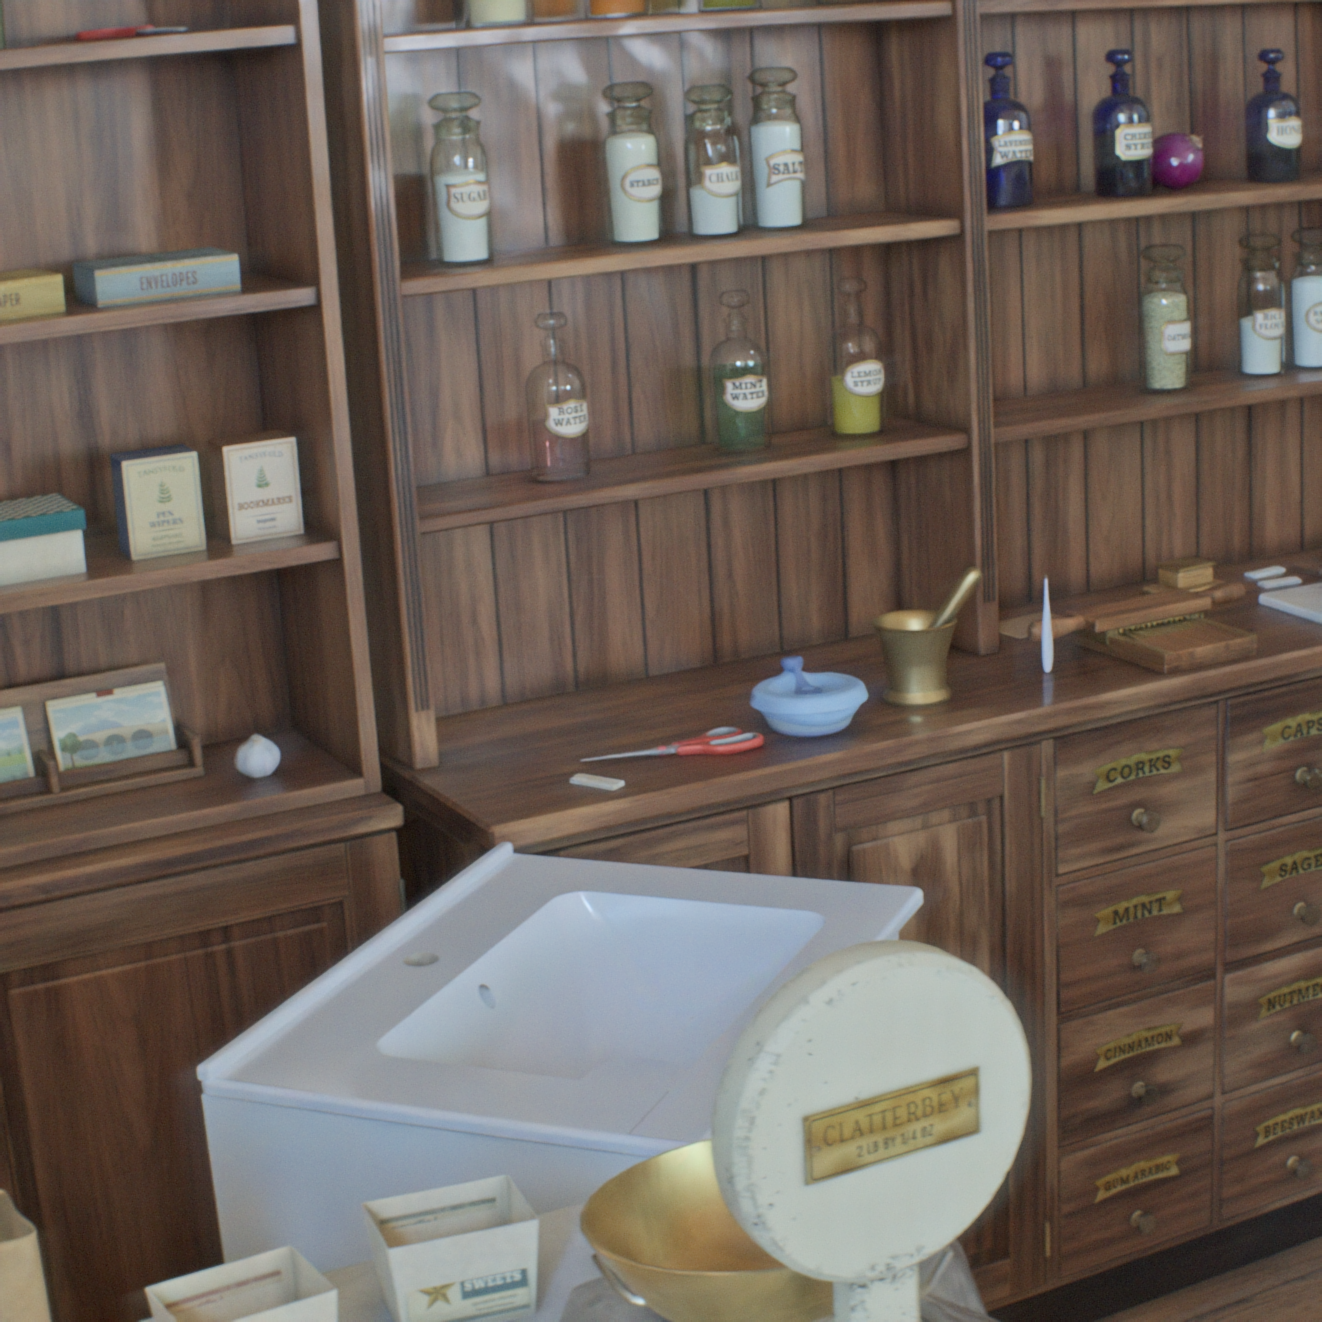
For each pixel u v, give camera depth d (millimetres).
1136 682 3128
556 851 2805
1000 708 3054
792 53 3200
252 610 3016
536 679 3208
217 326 2925
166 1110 2777
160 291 2697
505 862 2684
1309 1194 3484
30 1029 2684
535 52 3035
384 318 2810
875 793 2989
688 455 3174
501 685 3186
